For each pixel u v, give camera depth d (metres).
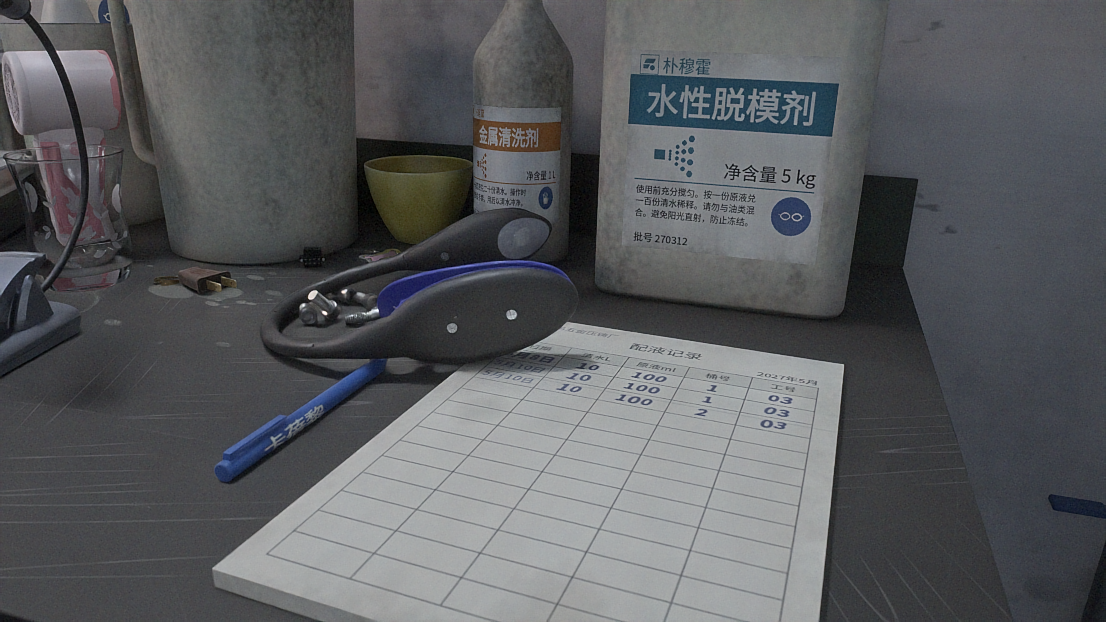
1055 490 0.754
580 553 0.308
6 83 0.635
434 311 0.457
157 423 0.413
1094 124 0.652
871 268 0.716
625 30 0.557
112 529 0.327
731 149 0.560
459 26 0.790
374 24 0.816
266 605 0.287
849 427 0.428
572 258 0.722
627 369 0.473
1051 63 0.648
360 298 0.585
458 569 0.297
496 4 0.772
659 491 0.350
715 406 0.430
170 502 0.346
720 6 0.534
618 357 0.490
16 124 0.638
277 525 0.320
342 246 0.728
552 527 0.323
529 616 0.274
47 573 0.300
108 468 0.371
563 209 0.690
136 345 0.510
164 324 0.545
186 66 0.620
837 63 0.522
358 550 0.306
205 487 0.358
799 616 0.277
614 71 0.571
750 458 0.379
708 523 0.328
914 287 0.736
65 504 0.342
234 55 0.618
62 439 0.395
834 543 0.330
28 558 0.307
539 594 0.285
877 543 0.331
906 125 0.696
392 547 0.308
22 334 0.483
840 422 0.433
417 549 0.308
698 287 0.599
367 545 0.309
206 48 0.614
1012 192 0.687
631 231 0.601
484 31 0.784
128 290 0.610
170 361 0.487
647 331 0.555
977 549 0.328
